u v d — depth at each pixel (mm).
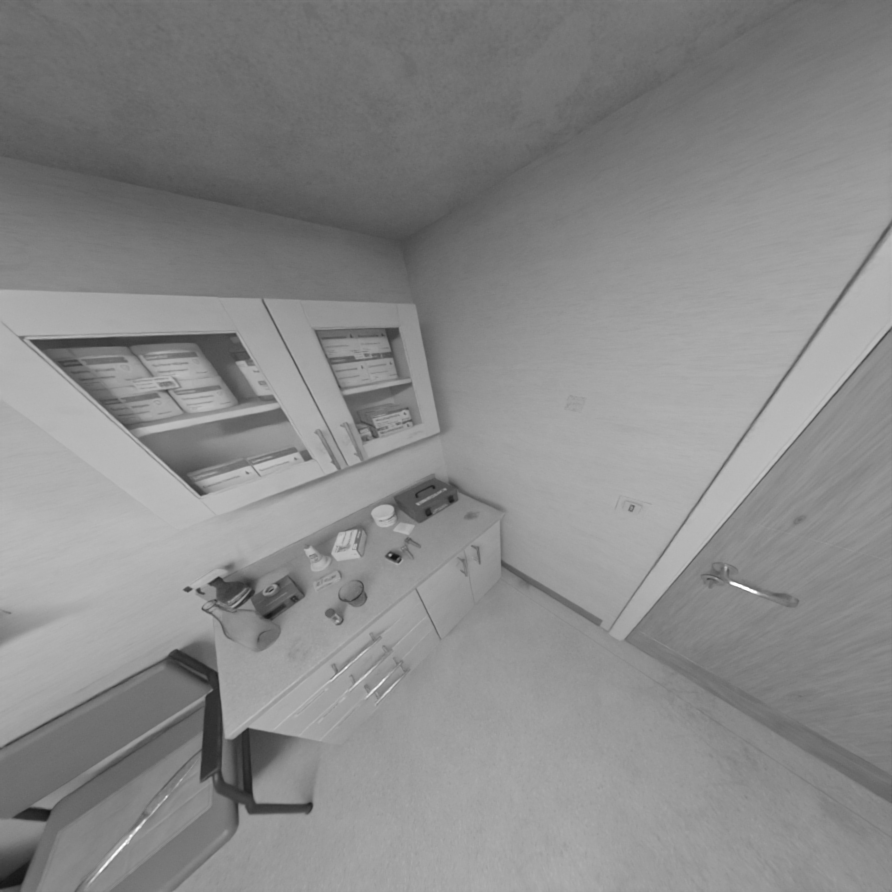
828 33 311
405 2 279
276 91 357
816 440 494
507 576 1674
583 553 1122
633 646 1242
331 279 791
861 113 322
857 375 425
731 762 891
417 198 646
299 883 758
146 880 584
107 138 403
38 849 637
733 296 467
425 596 991
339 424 702
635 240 512
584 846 771
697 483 671
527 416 928
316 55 320
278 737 1057
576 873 734
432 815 847
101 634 718
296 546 1022
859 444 462
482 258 735
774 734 942
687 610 912
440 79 363
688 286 498
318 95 369
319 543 1093
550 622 1381
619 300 579
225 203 591
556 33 321
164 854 613
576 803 843
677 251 483
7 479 526
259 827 856
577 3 294
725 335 499
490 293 775
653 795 843
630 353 618
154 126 391
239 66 323
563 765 919
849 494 502
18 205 438
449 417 1252
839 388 447
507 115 432
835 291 398
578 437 834
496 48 331
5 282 453
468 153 510
